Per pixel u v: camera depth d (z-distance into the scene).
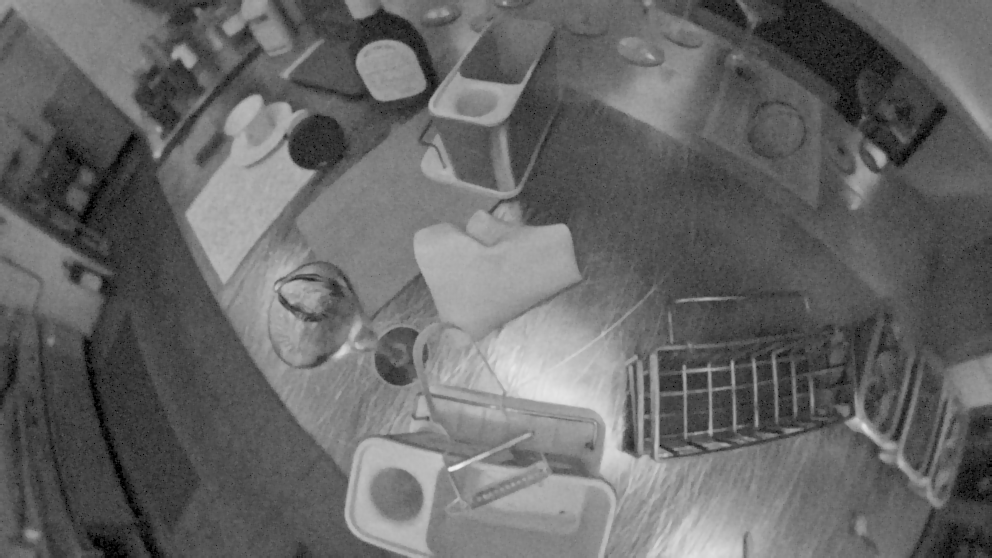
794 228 0.366
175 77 0.816
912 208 0.312
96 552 0.633
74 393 1.283
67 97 1.625
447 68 0.569
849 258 0.331
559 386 0.365
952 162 0.259
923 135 0.380
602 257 0.405
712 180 0.412
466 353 0.396
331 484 1.210
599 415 0.339
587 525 0.261
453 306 0.377
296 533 1.146
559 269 0.368
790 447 0.280
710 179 0.413
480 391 0.370
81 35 0.856
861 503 0.210
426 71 0.488
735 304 0.355
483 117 0.343
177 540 1.165
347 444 0.380
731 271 0.369
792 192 0.383
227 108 0.700
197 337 1.574
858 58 0.844
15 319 0.999
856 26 0.727
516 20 0.395
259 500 1.217
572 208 0.433
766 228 0.375
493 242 0.392
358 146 0.537
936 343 0.211
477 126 0.338
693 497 0.293
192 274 1.738
